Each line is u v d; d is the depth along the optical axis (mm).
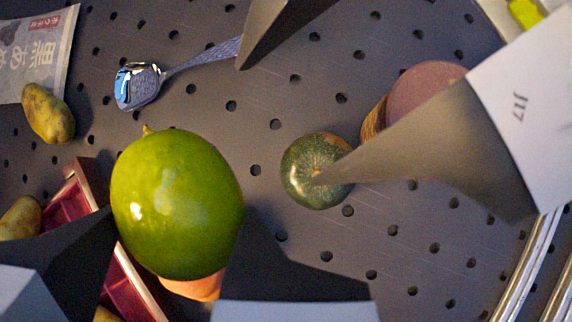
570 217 311
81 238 102
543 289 310
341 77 348
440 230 330
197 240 110
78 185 332
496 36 330
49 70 366
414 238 333
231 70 360
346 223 341
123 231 111
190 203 109
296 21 107
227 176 124
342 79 347
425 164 81
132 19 378
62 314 85
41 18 372
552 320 291
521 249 317
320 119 348
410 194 335
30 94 336
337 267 340
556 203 59
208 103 361
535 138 60
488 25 331
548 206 60
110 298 348
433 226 331
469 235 326
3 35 375
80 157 342
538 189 61
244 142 355
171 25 371
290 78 359
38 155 387
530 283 295
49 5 398
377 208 338
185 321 345
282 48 355
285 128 352
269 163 352
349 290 79
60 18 371
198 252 111
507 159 66
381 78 343
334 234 342
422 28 340
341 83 347
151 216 106
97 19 385
